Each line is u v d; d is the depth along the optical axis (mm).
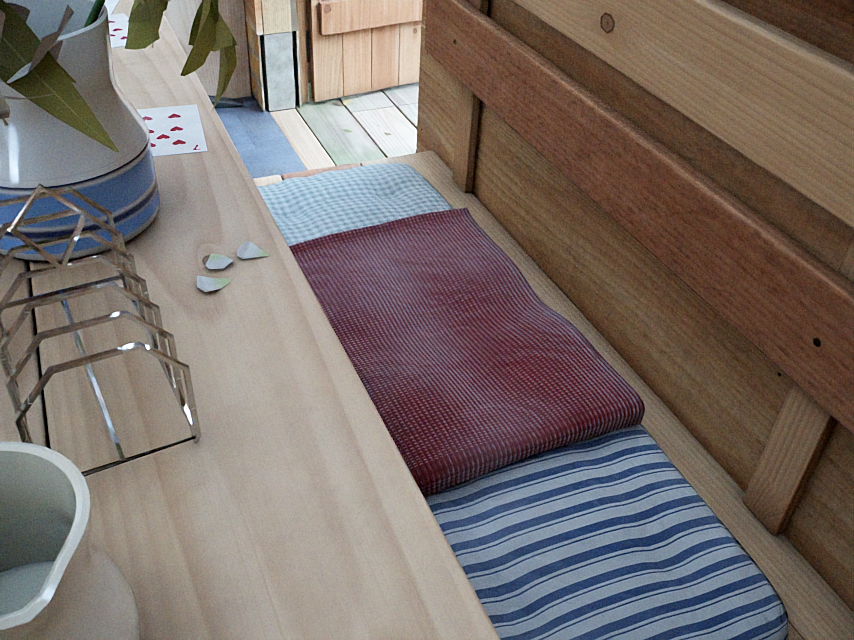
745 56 643
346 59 2469
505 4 1040
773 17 659
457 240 997
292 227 1064
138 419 429
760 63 630
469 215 1043
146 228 568
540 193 1056
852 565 703
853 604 711
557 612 650
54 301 381
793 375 667
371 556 370
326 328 493
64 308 476
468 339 882
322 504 391
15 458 278
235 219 582
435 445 736
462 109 1172
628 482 754
